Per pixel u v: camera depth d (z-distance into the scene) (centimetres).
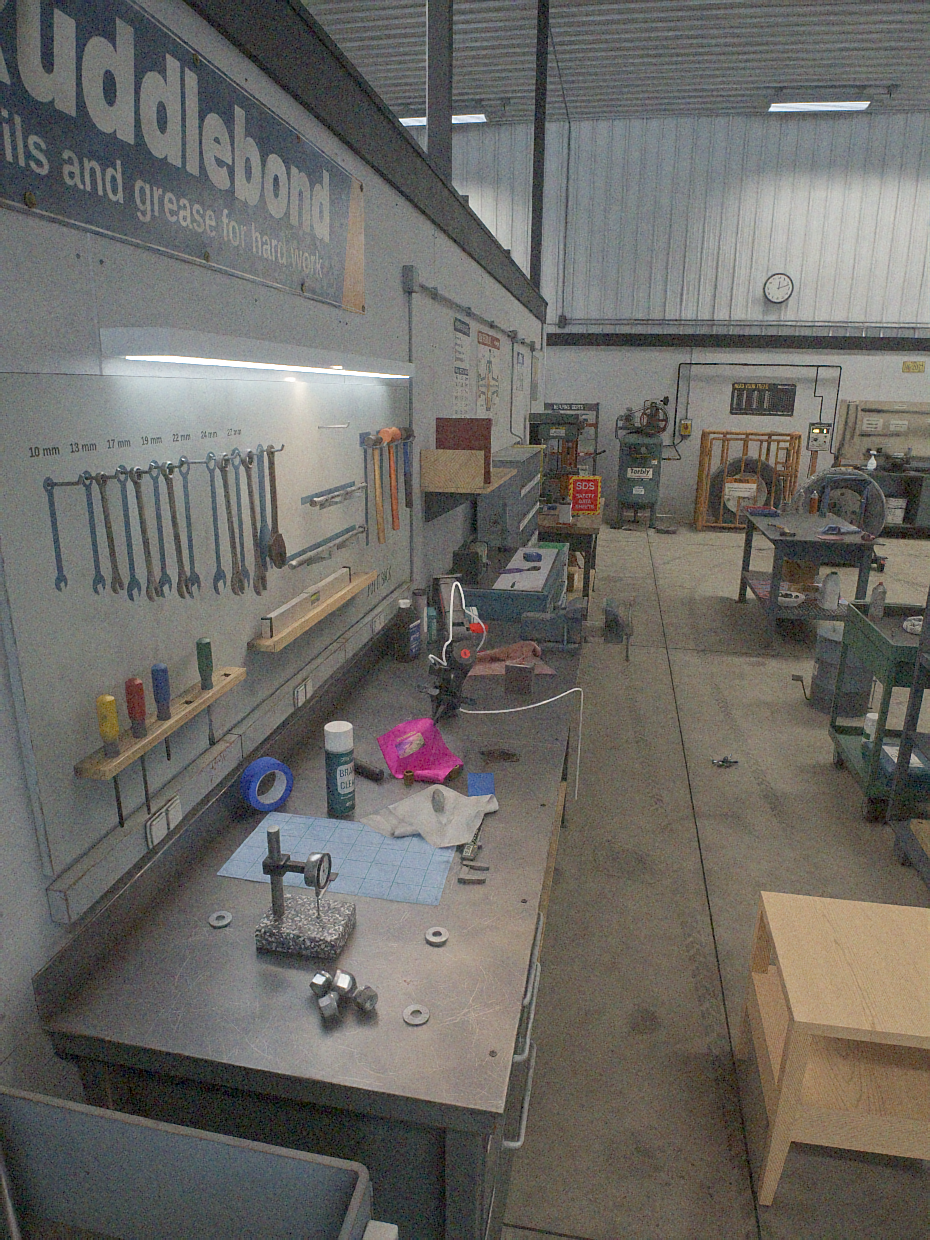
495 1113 105.6
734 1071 221.3
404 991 127.4
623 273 1120.2
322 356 190.3
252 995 125.9
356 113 230.4
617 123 1067.5
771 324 1098.2
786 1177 188.9
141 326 139.2
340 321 235.8
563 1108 208.7
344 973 123.9
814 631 646.9
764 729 453.6
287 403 197.5
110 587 132.1
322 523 227.1
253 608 186.6
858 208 1040.8
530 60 892.0
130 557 137.1
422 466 343.8
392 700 249.4
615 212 1099.9
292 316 202.4
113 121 125.9
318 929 136.0
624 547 995.2
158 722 142.5
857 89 938.9
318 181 210.5
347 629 262.9
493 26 801.0
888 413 1101.8
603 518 1220.8
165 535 147.5
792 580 682.4
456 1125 108.9
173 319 149.0
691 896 300.3
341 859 163.7
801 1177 188.9
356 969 132.2
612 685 520.3
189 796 159.6
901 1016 167.2
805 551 588.1
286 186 191.5
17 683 113.1
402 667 279.5
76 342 122.7
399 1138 122.4
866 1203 182.0
